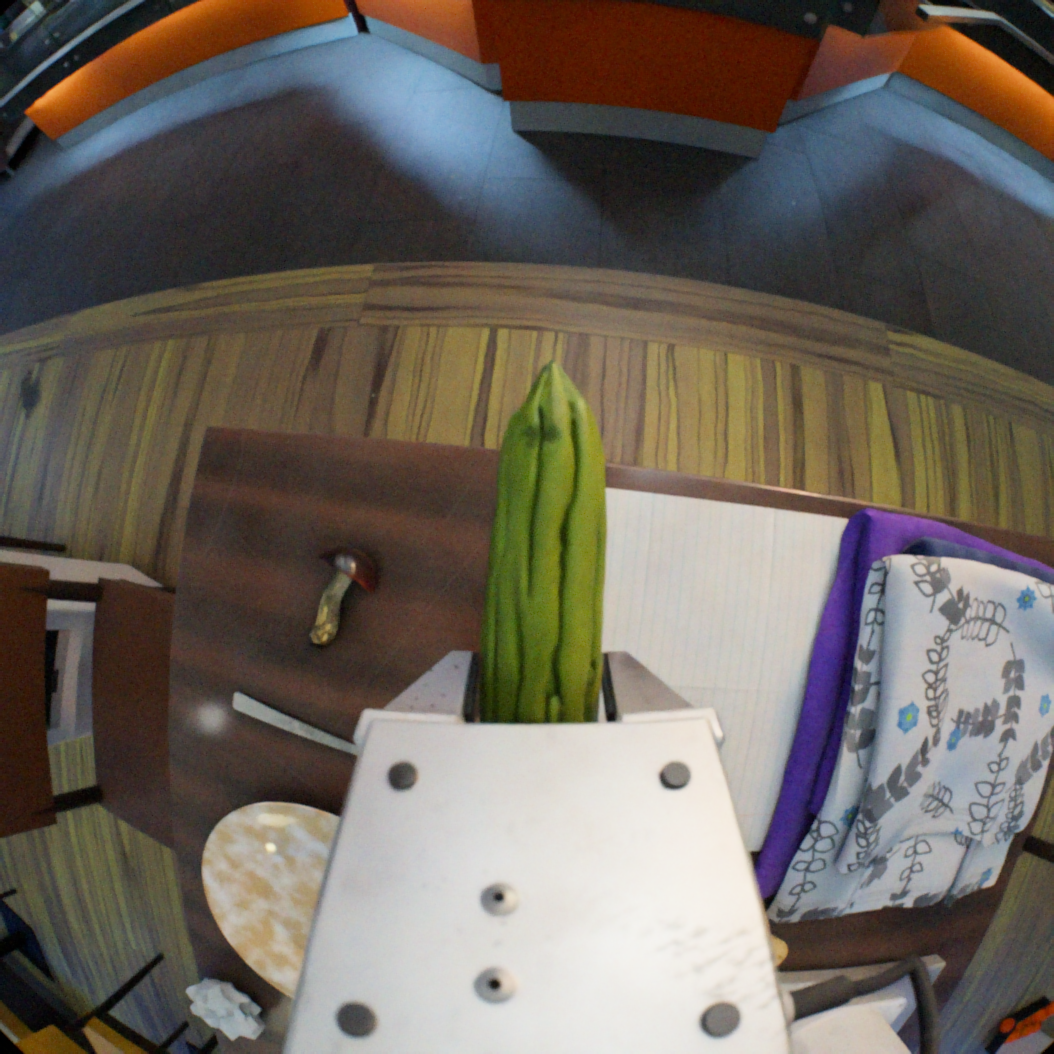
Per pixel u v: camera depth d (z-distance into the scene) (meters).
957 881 0.204
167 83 1.350
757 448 1.022
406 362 1.091
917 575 0.213
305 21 1.213
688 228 1.109
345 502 0.280
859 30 0.632
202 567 0.280
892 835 0.206
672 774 0.083
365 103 1.256
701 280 1.085
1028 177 1.128
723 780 0.082
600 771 0.086
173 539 1.068
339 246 1.155
